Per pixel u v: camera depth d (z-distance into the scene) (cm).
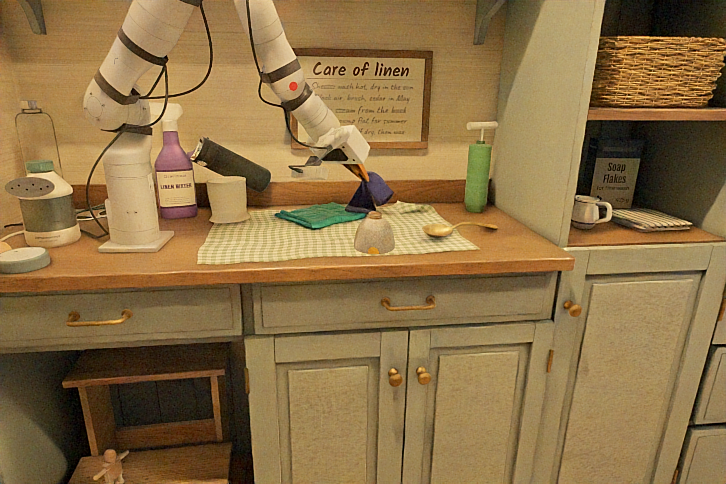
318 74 135.6
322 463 118.5
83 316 98.5
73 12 124.0
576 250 111.0
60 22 124.3
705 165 124.9
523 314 112.6
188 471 129.6
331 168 145.3
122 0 124.6
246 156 140.9
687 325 123.1
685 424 132.5
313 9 131.1
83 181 137.2
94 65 128.4
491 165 149.5
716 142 121.5
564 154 109.0
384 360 111.1
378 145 143.3
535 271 105.0
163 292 99.2
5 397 112.5
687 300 120.0
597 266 113.0
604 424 129.1
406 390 114.9
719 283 119.1
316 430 115.2
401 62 137.5
